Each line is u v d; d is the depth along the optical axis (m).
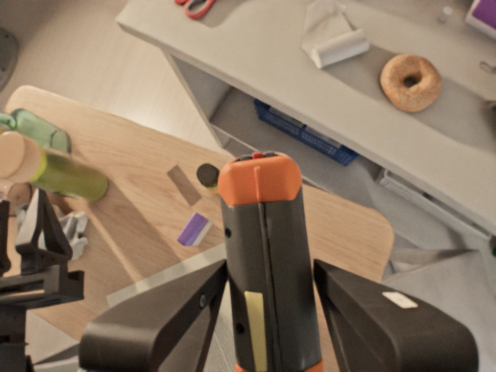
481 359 0.506
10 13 1.762
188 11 0.501
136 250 0.516
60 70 1.618
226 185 0.130
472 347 0.060
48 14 1.699
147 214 0.522
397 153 0.429
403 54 0.447
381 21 0.459
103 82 1.560
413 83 0.439
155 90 1.505
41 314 0.527
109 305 0.509
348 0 0.473
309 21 0.476
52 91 1.606
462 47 0.434
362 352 0.100
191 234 0.433
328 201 0.479
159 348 0.072
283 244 0.121
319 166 1.015
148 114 1.492
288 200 0.124
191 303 0.094
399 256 0.877
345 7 0.471
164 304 0.088
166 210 0.517
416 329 0.066
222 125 1.086
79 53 1.613
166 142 0.534
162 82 1.505
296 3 0.485
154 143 0.538
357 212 0.470
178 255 0.504
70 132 0.568
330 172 1.007
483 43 0.429
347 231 0.469
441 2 0.449
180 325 0.086
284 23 0.483
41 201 0.285
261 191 0.123
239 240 0.124
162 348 0.074
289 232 0.122
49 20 1.690
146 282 0.505
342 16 0.468
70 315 0.519
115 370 0.069
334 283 0.107
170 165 0.527
